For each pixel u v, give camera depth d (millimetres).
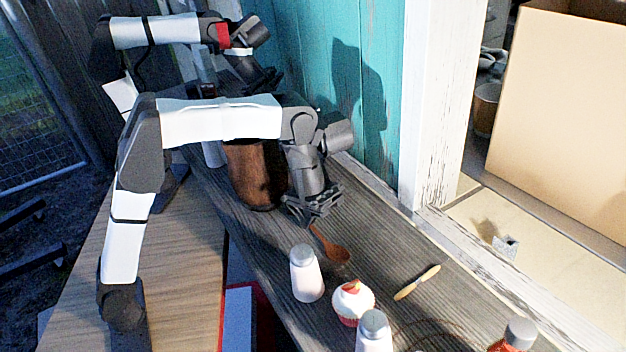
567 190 720
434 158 702
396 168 769
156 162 541
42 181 2561
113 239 608
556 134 692
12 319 1825
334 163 963
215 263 845
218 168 1007
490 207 785
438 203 792
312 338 615
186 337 714
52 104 2363
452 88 627
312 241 774
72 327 760
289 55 992
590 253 672
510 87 731
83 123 2510
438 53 569
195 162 1042
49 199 2544
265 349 1408
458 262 697
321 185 696
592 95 613
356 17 682
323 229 796
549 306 574
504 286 613
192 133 559
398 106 682
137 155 524
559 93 656
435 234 725
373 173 865
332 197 688
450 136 693
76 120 2464
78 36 2270
